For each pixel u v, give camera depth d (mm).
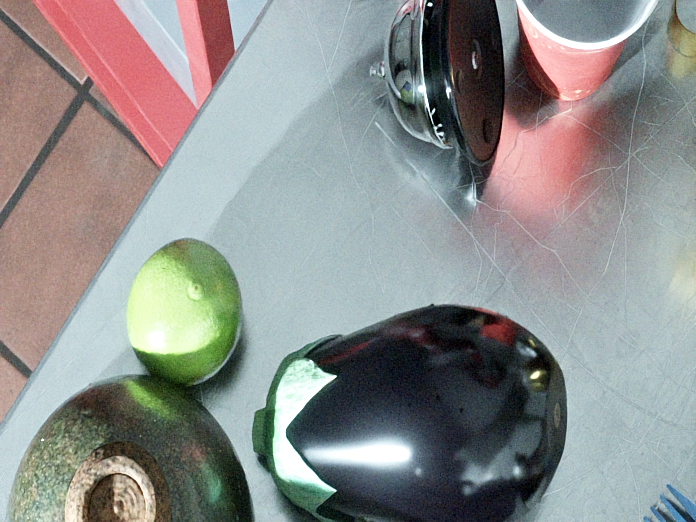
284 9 1049
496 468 908
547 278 1023
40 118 1941
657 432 1008
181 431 942
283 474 950
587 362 1015
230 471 956
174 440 937
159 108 1790
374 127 1037
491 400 906
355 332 957
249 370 1007
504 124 1040
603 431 1007
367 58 1045
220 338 964
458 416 906
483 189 1032
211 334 959
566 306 1020
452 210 1029
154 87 1794
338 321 1014
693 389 1014
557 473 1002
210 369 972
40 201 1923
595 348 1016
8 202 1923
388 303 1017
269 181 1028
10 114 1941
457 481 910
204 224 1022
